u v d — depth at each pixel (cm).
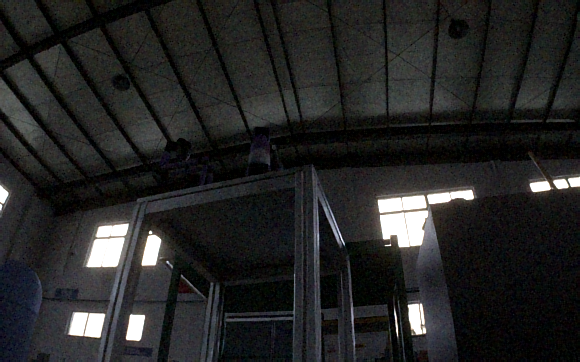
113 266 1325.8
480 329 96.1
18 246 1276.0
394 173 1295.1
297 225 72.4
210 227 100.5
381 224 1198.2
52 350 1142.0
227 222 98.1
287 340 1063.7
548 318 91.6
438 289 118.9
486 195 1158.8
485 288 102.9
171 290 131.7
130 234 86.1
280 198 82.1
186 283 160.8
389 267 132.8
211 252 112.7
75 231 1447.3
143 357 1075.6
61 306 1249.2
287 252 111.2
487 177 1198.4
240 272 121.9
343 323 100.9
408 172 1284.6
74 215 1522.1
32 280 214.0
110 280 1276.6
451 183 1218.2
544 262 102.0
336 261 107.0
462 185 1203.4
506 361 88.5
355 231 1179.4
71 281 1309.9
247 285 148.9
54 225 1515.4
